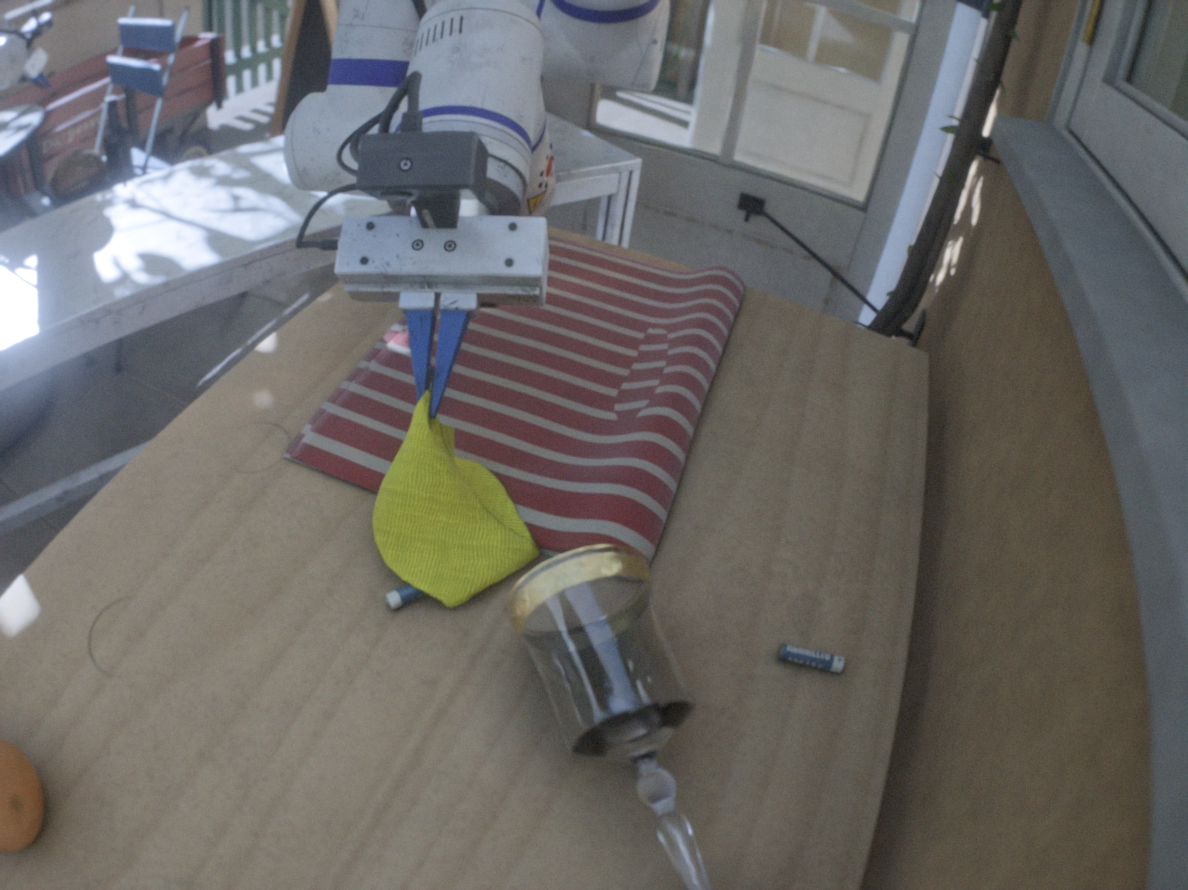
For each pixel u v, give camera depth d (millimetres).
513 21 450
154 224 817
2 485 1262
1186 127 270
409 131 371
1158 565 155
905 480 563
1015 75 645
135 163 1492
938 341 795
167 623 392
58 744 315
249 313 1801
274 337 607
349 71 541
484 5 441
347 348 605
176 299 746
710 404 602
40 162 1545
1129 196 334
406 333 614
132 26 1306
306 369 579
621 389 591
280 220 833
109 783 309
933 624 484
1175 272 259
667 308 688
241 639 395
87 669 356
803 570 485
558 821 345
